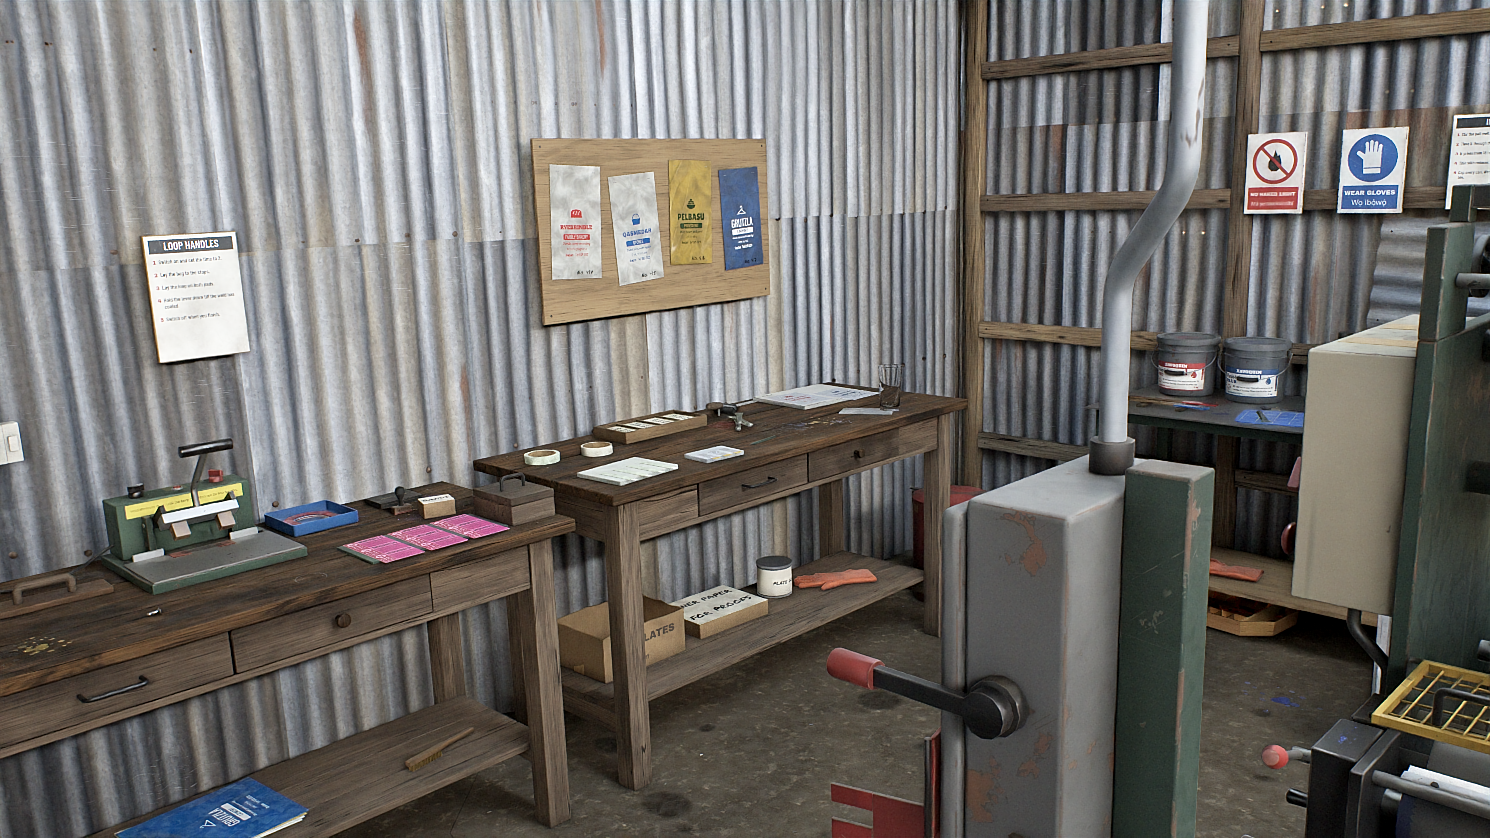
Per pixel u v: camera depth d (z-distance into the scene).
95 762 2.851
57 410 2.689
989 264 5.150
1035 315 5.038
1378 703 1.310
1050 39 4.778
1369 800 1.168
